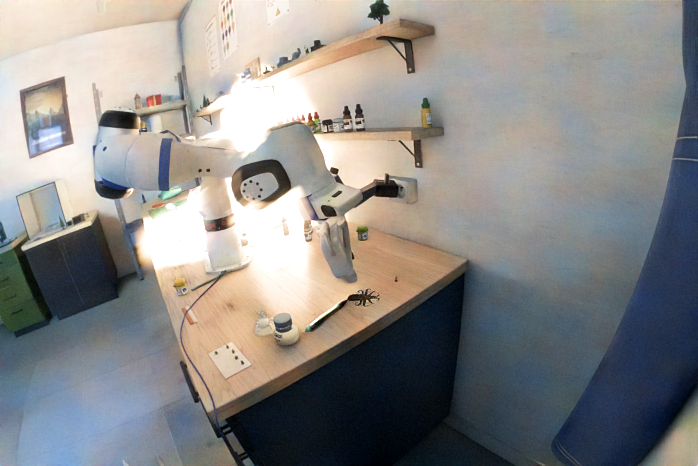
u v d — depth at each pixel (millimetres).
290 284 787
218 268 895
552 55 473
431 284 712
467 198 760
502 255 724
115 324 1929
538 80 518
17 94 1650
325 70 1029
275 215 1277
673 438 189
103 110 2287
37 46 1627
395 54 778
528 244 658
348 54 861
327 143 1158
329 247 521
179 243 1171
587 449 316
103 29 2012
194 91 2532
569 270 587
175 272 920
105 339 1749
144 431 1083
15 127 1722
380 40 709
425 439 1033
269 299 728
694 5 138
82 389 1277
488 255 758
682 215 218
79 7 1442
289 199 1556
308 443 590
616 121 421
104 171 493
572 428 357
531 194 618
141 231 2803
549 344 667
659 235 262
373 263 846
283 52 1199
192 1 2034
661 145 363
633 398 259
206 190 886
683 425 180
